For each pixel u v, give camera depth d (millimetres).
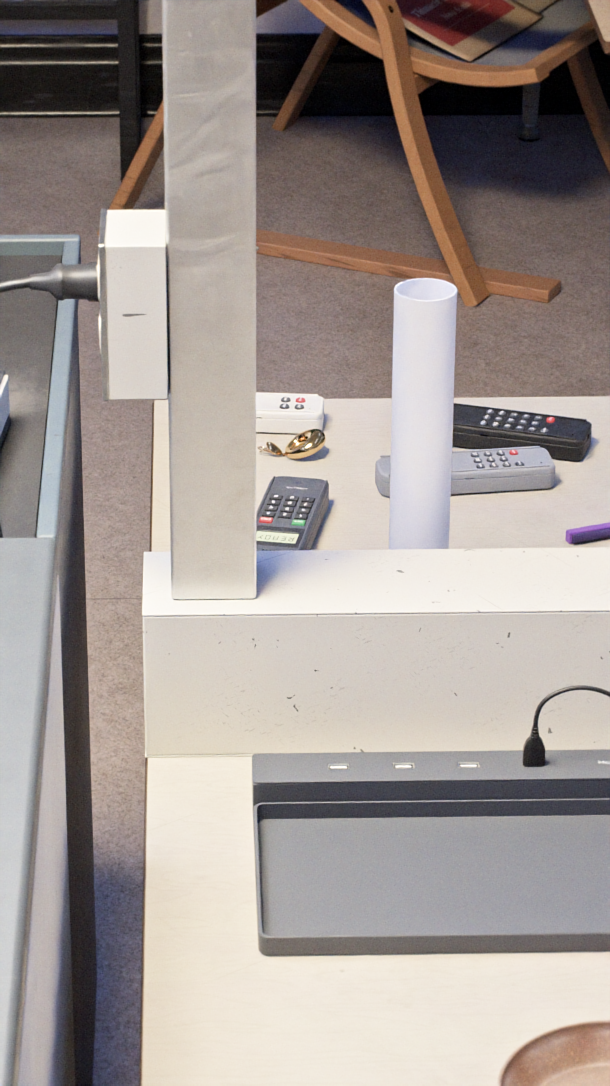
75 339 2601
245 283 2122
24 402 2448
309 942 2034
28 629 1939
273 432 2777
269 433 2781
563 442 2722
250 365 2150
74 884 2563
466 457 2684
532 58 5019
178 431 2171
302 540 2534
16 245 2732
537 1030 1967
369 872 2126
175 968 2026
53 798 1966
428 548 2358
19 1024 1574
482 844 2159
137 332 2131
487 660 2240
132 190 5266
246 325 2136
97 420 4640
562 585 2257
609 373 4809
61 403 2412
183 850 2155
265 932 2060
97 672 3943
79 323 4979
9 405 2397
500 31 5146
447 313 2276
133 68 5374
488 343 4914
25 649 1916
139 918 3439
